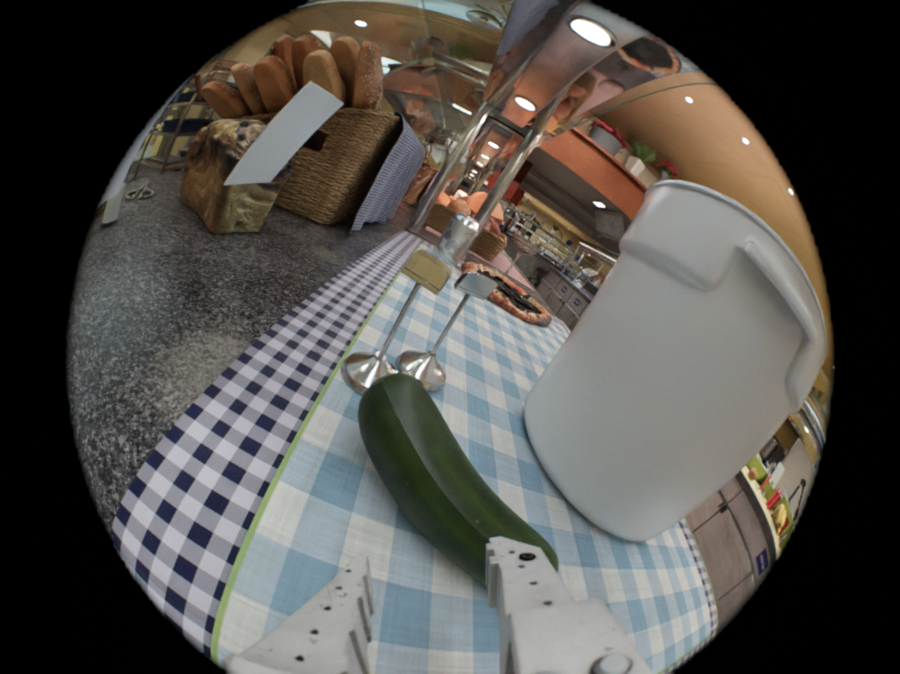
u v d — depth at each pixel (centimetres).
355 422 19.8
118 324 12.5
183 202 29.8
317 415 18.4
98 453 6.8
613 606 15.8
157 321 15.4
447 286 55.9
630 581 18.6
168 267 19.7
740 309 13.5
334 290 32.7
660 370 17.9
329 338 25.6
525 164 493.6
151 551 6.3
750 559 57.6
